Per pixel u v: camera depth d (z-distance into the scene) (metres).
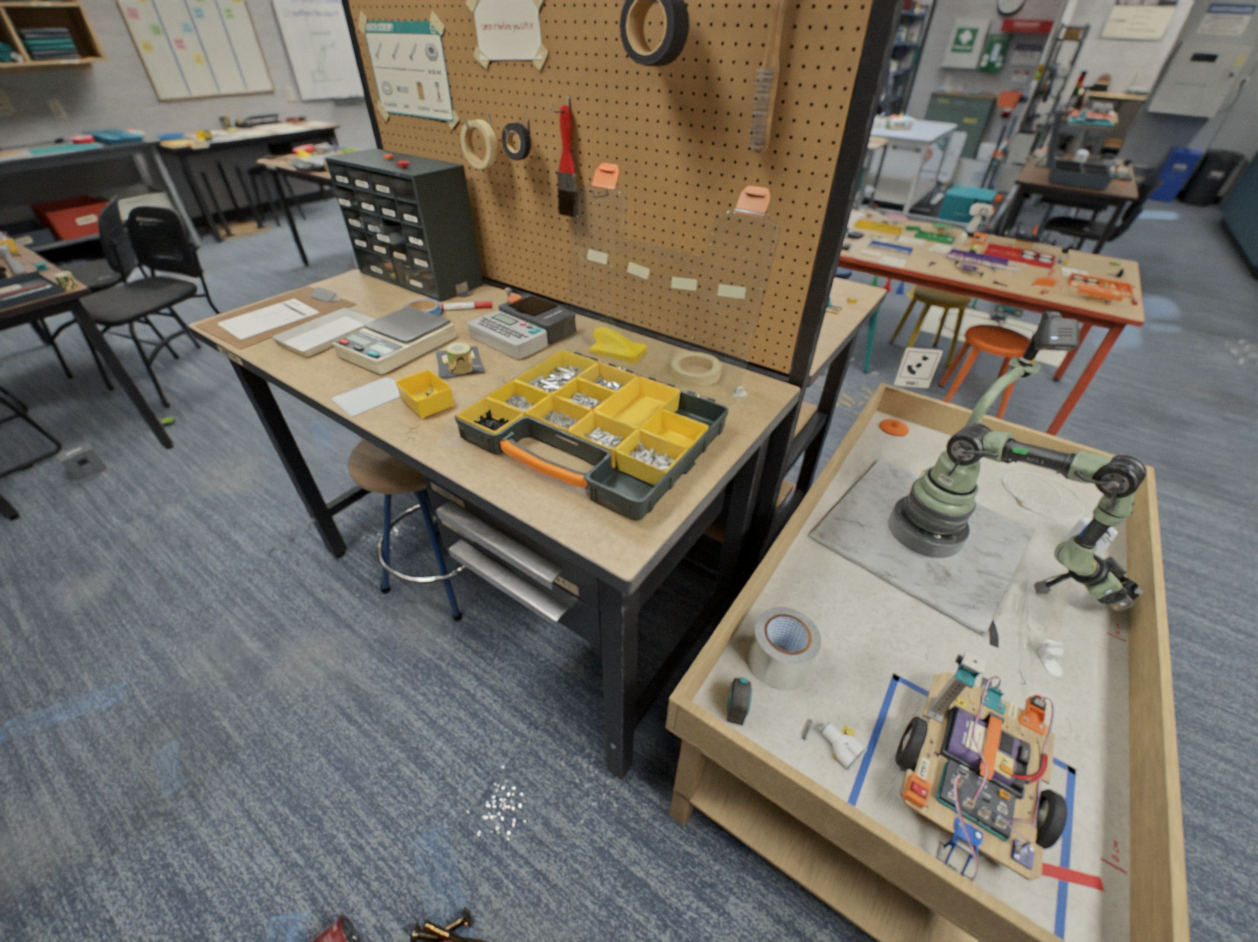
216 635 1.685
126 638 1.669
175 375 2.895
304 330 1.326
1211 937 1.144
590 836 1.287
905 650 1.105
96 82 4.026
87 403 2.676
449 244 1.434
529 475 0.931
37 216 3.937
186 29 4.311
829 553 1.305
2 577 1.838
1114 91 8.353
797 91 0.893
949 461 1.183
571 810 1.329
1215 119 5.988
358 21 1.361
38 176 3.968
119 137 3.845
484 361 1.235
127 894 1.176
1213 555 2.007
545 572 0.938
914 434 1.690
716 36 0.918
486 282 1.628
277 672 1.594
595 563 0.784
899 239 2.777
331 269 4.132
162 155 4.504
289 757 1.411
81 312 1.985
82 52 3.901
